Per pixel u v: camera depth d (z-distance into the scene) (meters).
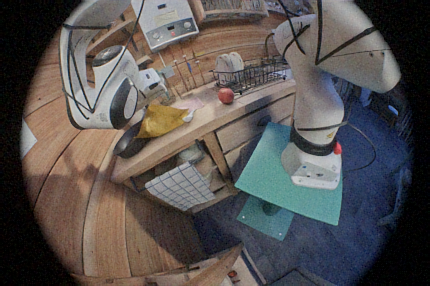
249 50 0.809
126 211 0.352
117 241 0.208
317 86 0.135
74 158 0.195
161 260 0.317
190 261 0.477
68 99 0.081
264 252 0.605
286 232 0.656
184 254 0.491
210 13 0.371
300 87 0.155
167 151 0.405
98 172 0.302
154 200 0.596
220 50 0.750
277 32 0.131
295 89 0.493
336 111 0.120
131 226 0.323
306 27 0.069
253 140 0.604
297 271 0.343
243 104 0.435
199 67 0.738
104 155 0.377
